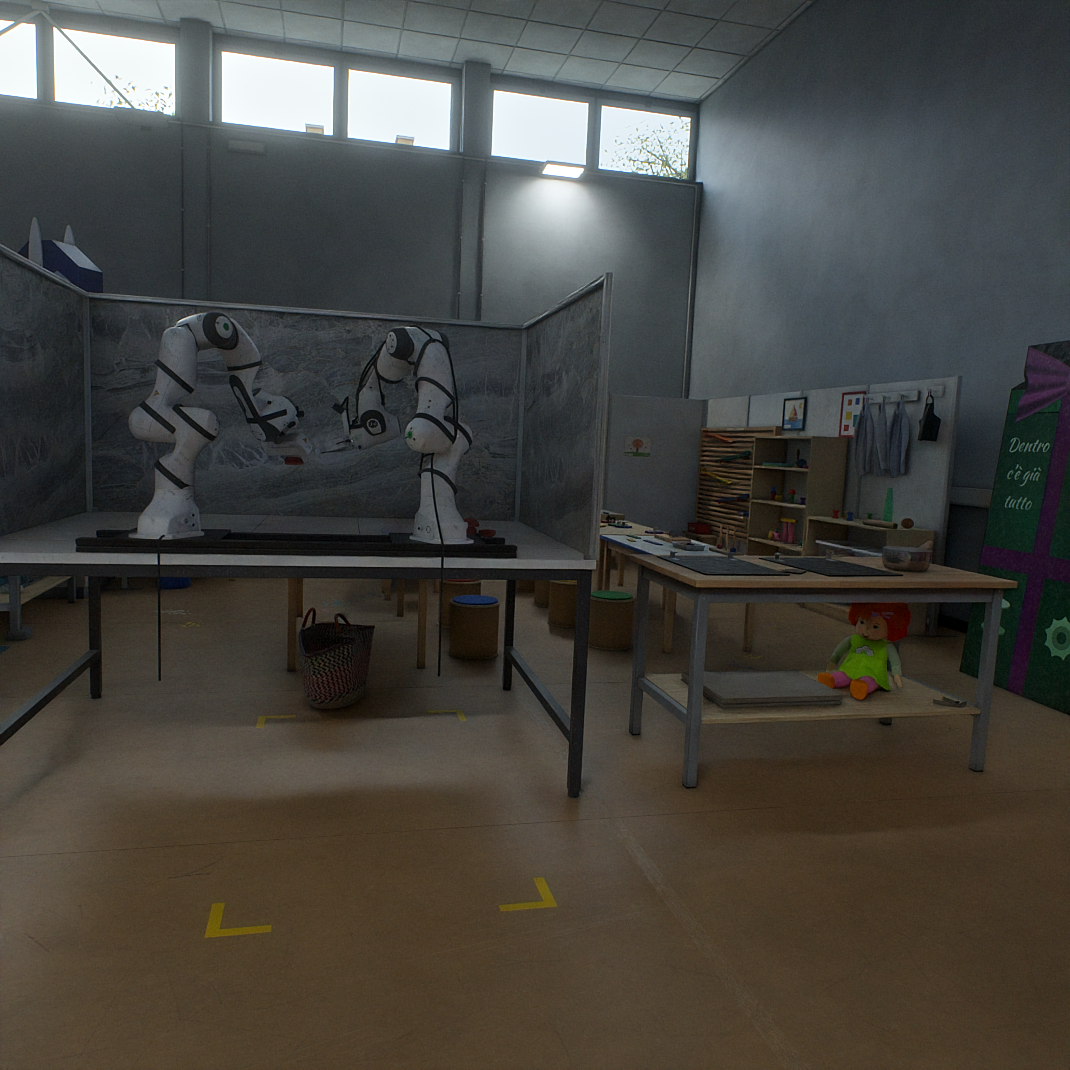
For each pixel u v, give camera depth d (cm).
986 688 322.0
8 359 274.9
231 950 193.8
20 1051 159.9
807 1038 172.8
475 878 230.4
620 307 1019.1
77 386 345.5
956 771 325.8
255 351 279.9
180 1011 172.8
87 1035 164.8
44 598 572.7
